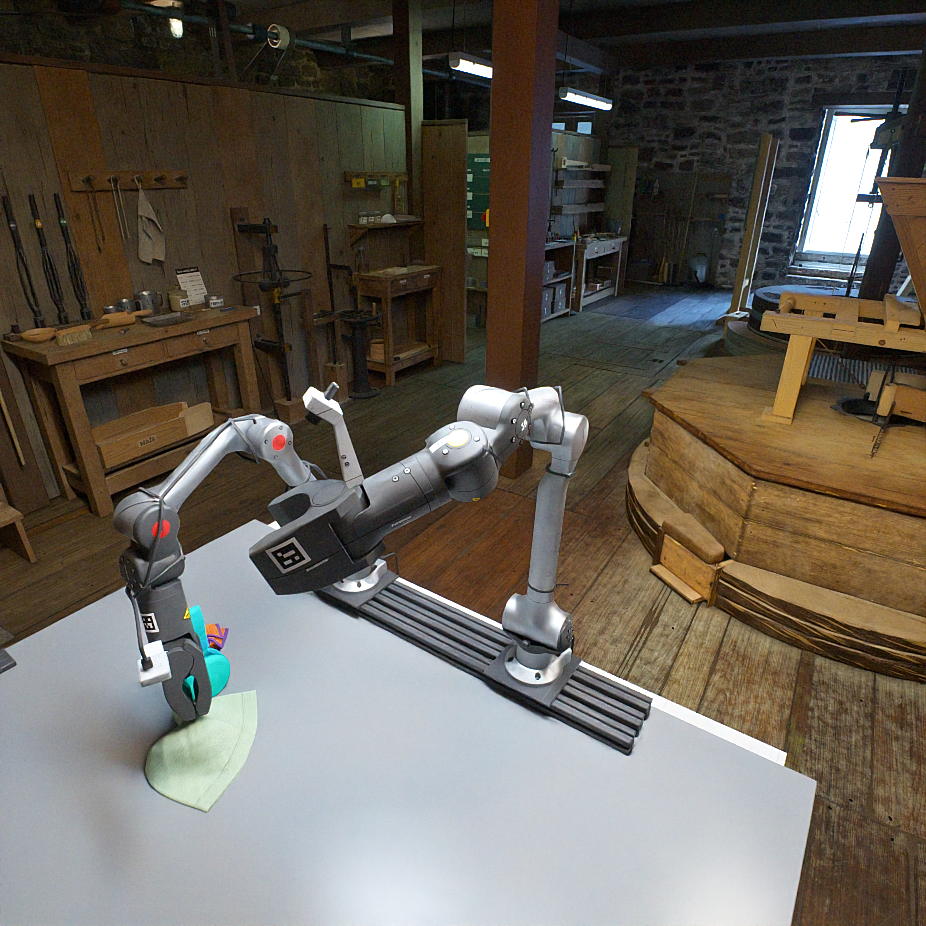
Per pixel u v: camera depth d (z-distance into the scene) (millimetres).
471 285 6414
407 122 4608
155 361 2959
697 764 938
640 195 9346
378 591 1268
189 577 1359
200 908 740
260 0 6011
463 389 4712
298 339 4248
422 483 630
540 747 966
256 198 3672
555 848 817
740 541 2269
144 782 896
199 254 3444
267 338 4013
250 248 3694
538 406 763
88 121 2783
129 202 3039
